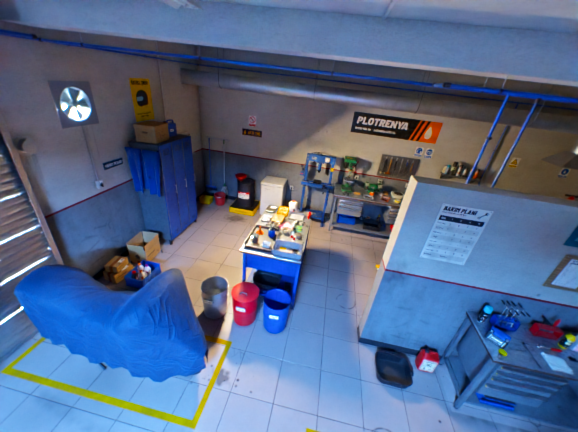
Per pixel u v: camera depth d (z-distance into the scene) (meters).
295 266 3.212
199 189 6.151
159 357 2.182
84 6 1.962
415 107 4.219
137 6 1.896
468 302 2.614
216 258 4.321
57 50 2.614
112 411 2.286
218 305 3.142
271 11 1.759
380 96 4.254
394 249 2.490
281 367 2.800
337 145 5.331
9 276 2.506
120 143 3.604
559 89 4.250
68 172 2.951
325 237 5.296
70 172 2.974
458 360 2.924
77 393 2.379
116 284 3.586
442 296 2.639
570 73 1.619
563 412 2.539
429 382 2.830
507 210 2.125
